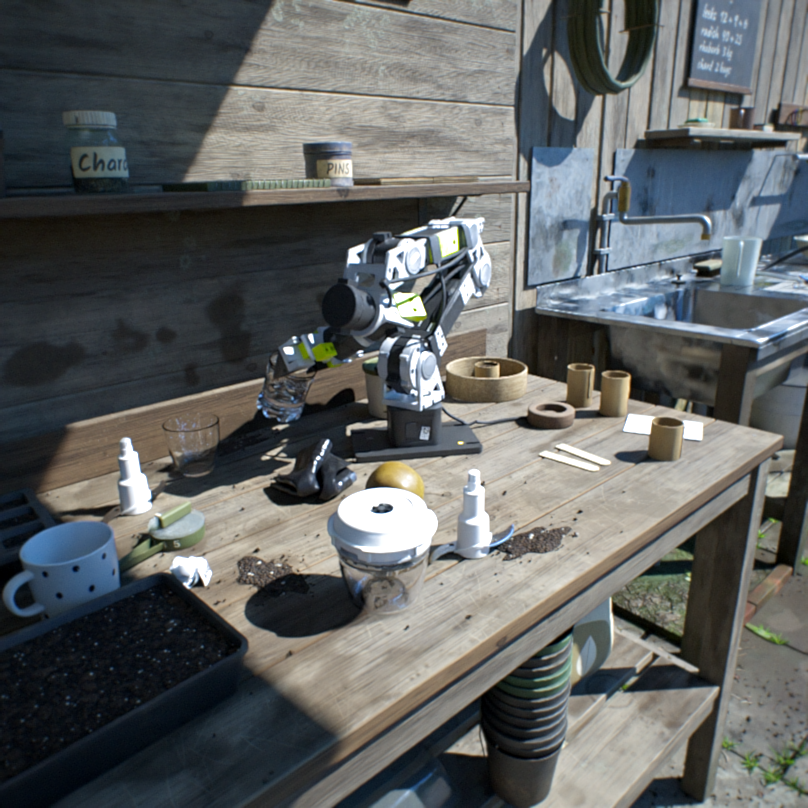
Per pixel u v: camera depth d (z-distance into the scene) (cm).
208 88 103.3
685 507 89.6
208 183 89.0
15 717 50.7
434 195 114.3
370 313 90.6
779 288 202.0
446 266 98.1
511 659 72.0
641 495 91.7
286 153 114.7
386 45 123.3
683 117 216.4
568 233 187.9
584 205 189.9
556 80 170.8
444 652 62.4
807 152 290.8
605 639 124.5
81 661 56.6
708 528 158.1
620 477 97.4
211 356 114.0
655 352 167.4
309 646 63.6
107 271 99.4
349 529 64.0
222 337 114.6
